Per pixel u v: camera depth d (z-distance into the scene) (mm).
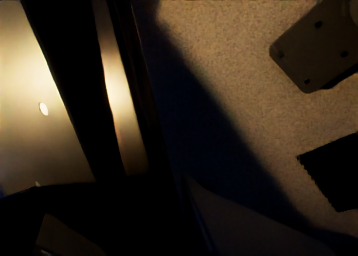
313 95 278
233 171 360
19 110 90
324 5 227
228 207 66
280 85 283
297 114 294
